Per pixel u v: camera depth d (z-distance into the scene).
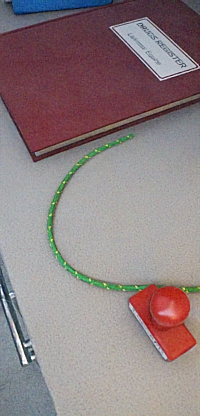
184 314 0.246
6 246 0.340
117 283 0.320
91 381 0.277
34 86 0.430
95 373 0.280
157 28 0.495
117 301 0.311
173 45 0.473
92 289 0.317
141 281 0.321
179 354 0.271
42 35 0.488
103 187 0.375
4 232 0.348
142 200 0.366
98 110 0.407
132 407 0.267
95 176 0.382
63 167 0.389
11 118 0.427
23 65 0.453
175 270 0.326
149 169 0.387
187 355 0.286
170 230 0.348
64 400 0.270
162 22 0.504
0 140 0.411
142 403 0.268
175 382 0.276
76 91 0.425
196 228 0.348
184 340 0.276
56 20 0.511
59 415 0.264
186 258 0.332
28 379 1.100
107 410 0.266
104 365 0.283
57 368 0.282
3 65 0.454
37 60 0.458
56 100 0.417
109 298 0.313
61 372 0.281
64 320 0.303
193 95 0.422
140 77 0.438
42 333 0.297
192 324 0.300
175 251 0.336
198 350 0.288
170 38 0.482
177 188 0.373
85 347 0.291
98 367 0.283
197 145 0.404
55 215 0.358
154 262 0.330
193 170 0.386
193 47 0.471
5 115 0.433
